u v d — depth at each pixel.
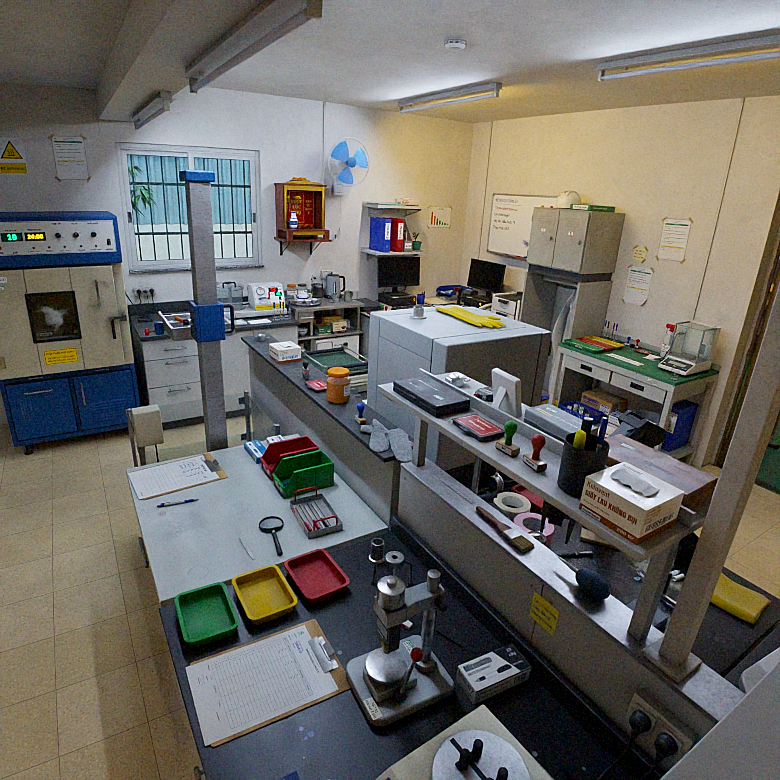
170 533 1.644
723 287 3.506
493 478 1.671
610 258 4.135
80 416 3.597
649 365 3.634
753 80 2.744
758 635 1.308
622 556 1.608
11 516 2.887
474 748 0.889
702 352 3.383
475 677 1.125
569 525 1.462
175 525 1.685
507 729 1.055
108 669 2.005
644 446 1.066
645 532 0.825
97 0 1.775
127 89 2.460
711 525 0.821
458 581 1.393
